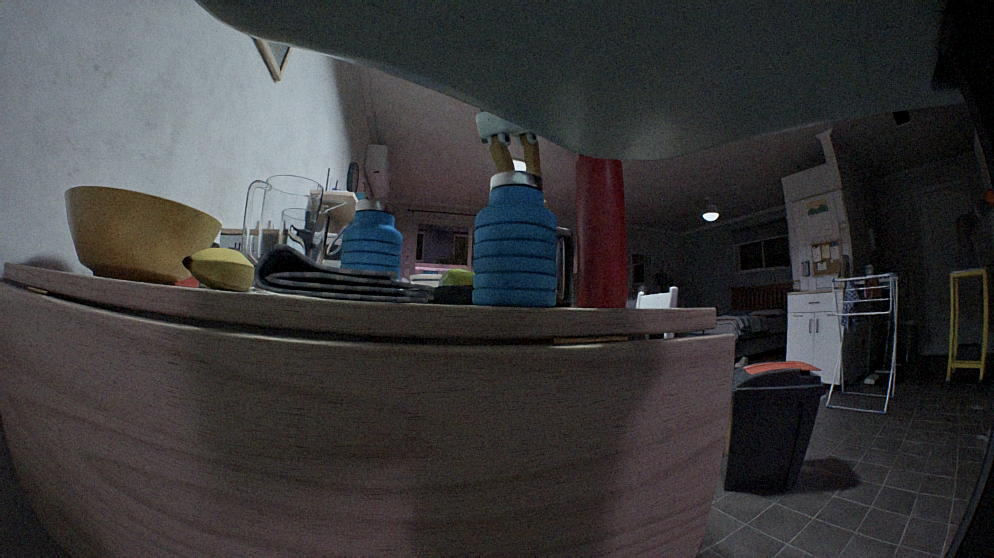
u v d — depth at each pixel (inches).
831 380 69.87
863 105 2.90
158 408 4.58
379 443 6.21
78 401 3.35
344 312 7.14
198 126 19.43
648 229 256.68
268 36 2.93
